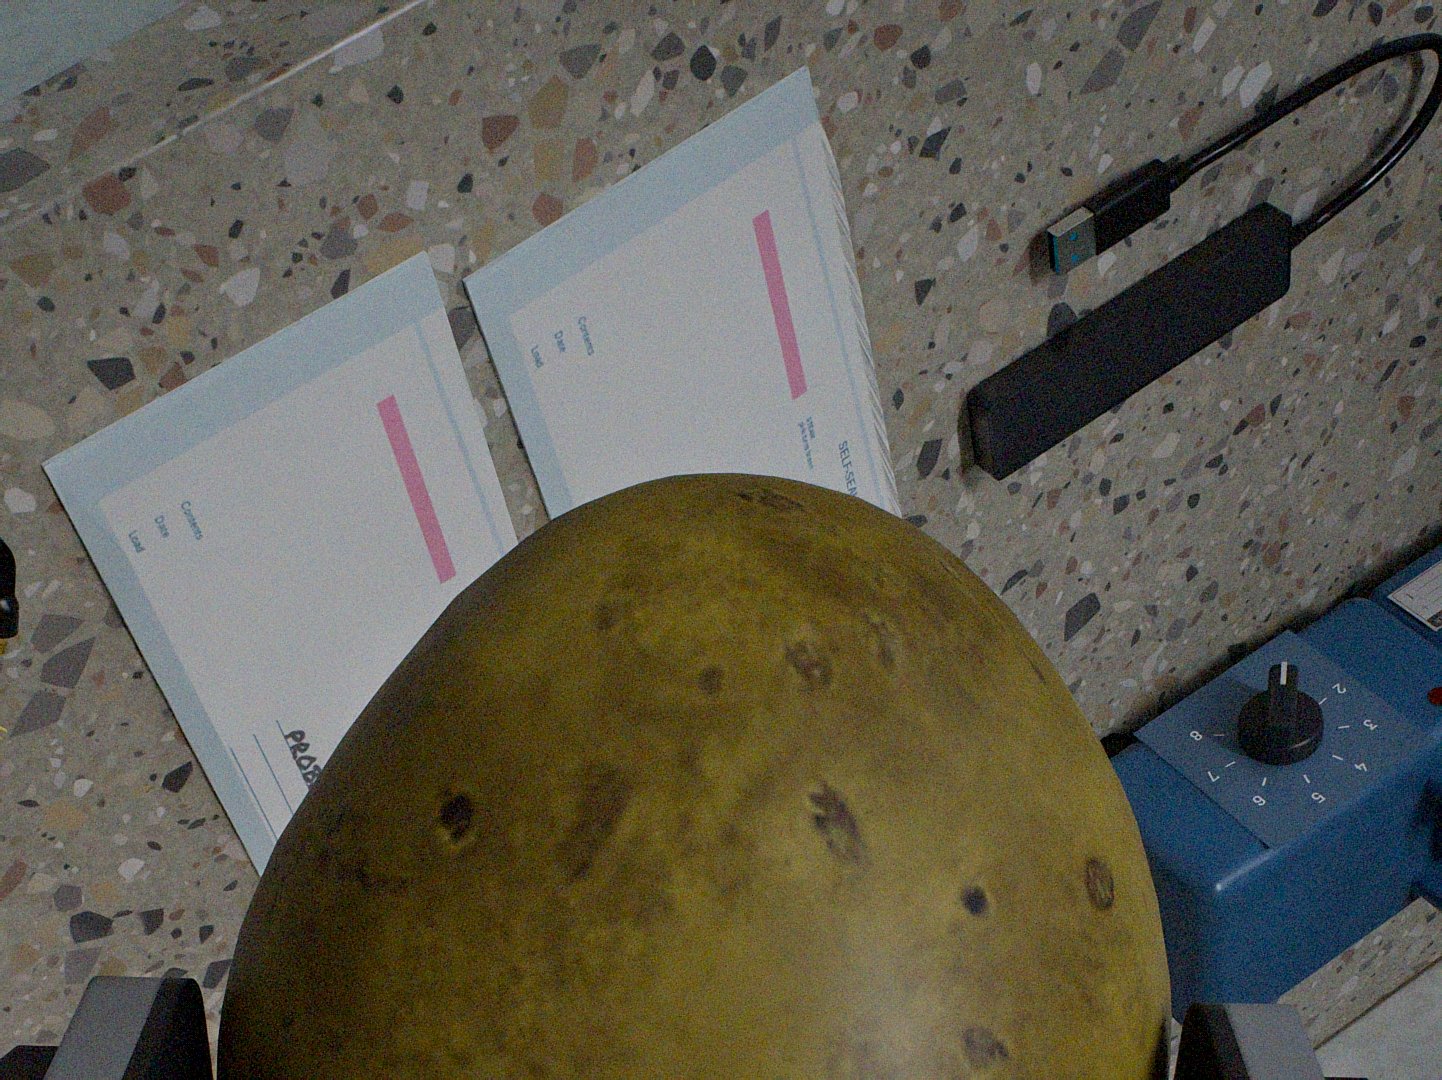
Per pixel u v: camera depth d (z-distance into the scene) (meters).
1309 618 0.749
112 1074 0.142
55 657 0.473
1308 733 0.685
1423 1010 0.988
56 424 0.437
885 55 0.493
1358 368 0.671
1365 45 0.579
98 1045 0.144
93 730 0.491
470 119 0.445
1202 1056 0.150
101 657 0.479
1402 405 0.698
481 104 0.444
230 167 0.422
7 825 0.495
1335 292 0.641
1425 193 0.634
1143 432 0.633
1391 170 0.619
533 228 0.470
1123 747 0.720
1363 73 0.586
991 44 0.508
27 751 0.485
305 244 0.442
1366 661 0.708
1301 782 0.686
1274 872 0.681
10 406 0.429
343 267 0.450
